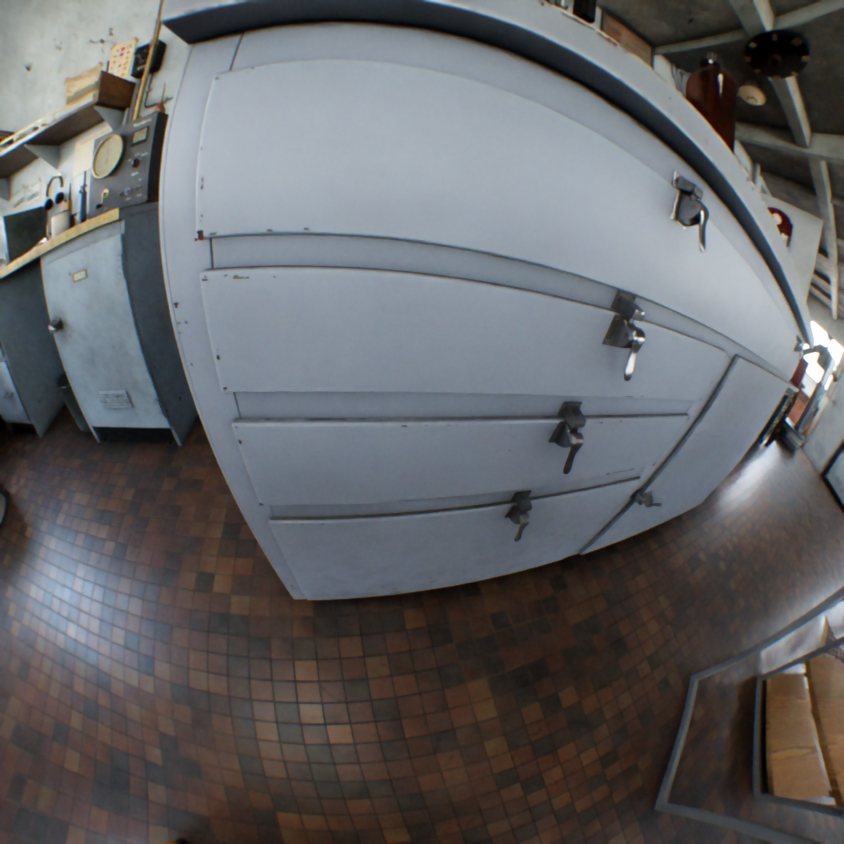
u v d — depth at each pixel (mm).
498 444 334
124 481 718
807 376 2129
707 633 554
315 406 261
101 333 561
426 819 193
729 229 204
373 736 389
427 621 643
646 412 386
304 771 271
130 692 235
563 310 238
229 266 169
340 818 168
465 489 379
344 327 211
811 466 1780
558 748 356
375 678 508
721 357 339
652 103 95
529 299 226
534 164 157
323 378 235
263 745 299
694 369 338
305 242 174
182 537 659
